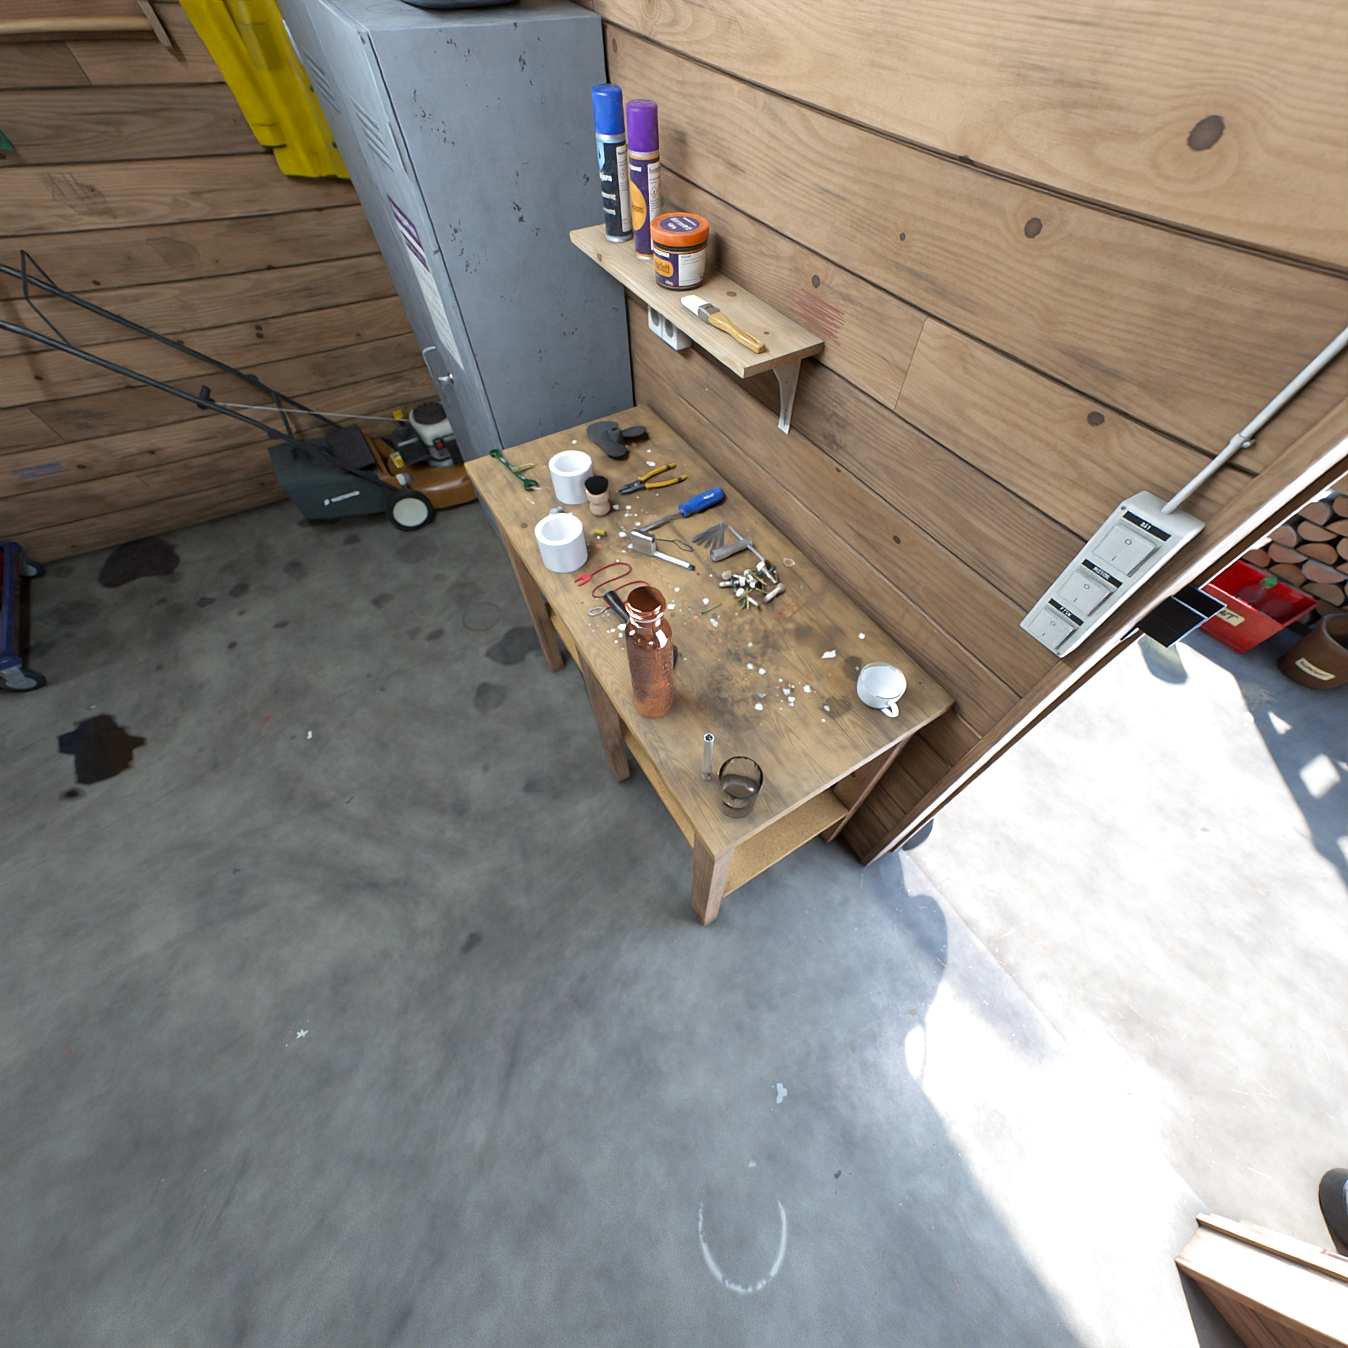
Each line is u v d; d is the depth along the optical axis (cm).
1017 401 70.0
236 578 237.3
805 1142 134.7
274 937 159.1
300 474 225.2
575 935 159.5
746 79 85.1
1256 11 45.4
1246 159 48.3
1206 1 47.1
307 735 195.3
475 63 100.7
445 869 169.6
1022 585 80.8
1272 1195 133.3
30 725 197.3
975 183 64.3
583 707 202.5
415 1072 141.8
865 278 81.0
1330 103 44.3
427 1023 147.5
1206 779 188.9
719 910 163.6
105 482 230.1
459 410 179.5
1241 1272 116.6
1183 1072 144.5
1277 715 203.3
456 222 113.3
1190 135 50.2
